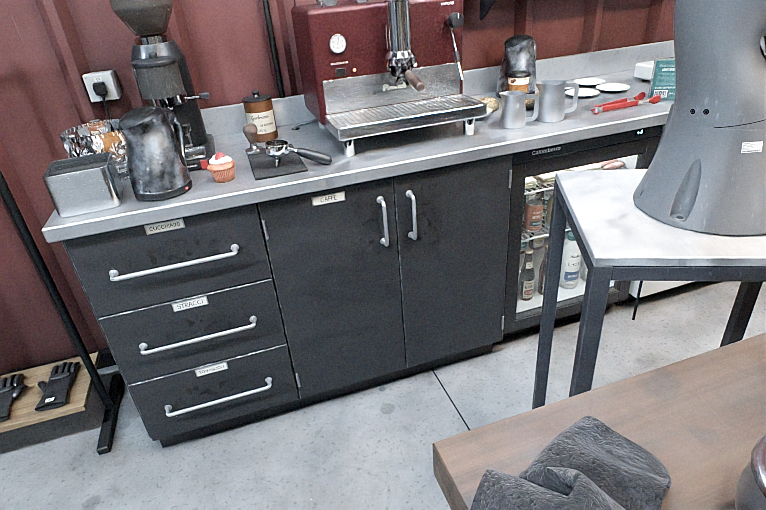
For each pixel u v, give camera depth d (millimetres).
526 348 2030
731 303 2177
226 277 1446
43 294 1957
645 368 1881
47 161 1753
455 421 1735
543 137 1536
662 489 367
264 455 1674
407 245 1591
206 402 1625
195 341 1462
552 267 1157
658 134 1743
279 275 1497
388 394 1871
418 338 1787
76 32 1611
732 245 755
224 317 1503
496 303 1828
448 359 1976
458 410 1777
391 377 1923
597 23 2125
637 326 2094
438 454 445
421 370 1957
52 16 1543
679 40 751
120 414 1891
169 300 1423
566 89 1974
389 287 1644
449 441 455
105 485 1622
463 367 1964
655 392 486
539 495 365
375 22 1493
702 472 408
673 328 2065
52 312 2001
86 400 1709
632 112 1672
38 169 1756
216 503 1533
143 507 1541
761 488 313
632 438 442
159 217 1284
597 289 784
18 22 1555
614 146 1707
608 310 2202
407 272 1639
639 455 414
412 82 1402
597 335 827
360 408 1821
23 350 2033
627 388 493
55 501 1585
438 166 1468
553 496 361
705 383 490
